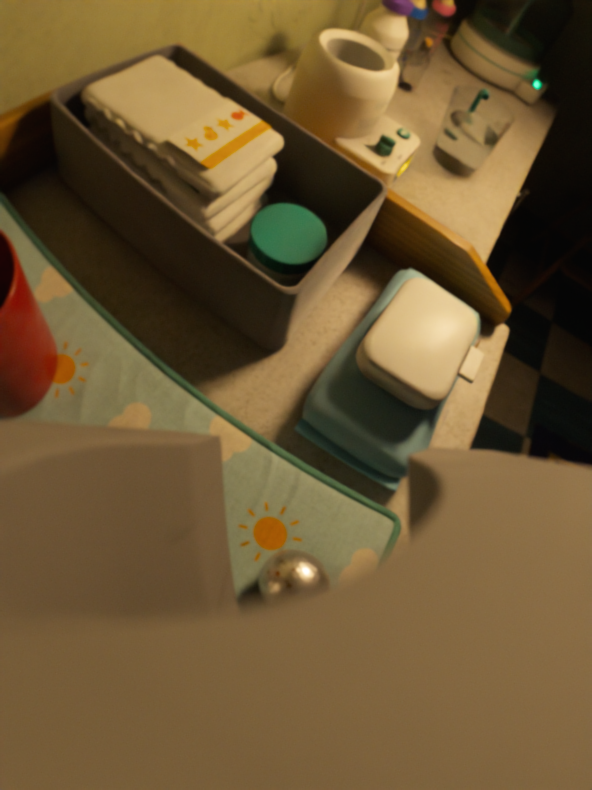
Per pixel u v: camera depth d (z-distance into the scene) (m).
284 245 0.339
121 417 0.196
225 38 0.480
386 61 0.494
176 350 0.274
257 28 0.533
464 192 0.634
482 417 1.395
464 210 0.605
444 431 0.369
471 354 0.344
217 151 0.298
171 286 0.301
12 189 0.234
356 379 0.309
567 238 2.141
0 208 0.198
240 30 0.500
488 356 0.457
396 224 0.437
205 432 0.228
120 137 0.275
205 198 0.296
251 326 0.303
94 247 0.270
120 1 0.282
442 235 0.432
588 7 1.635
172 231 0.264
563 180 2.096
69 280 0.219
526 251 2.166
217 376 0.283
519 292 1.932
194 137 0.291
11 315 0.125
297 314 0.311
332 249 0.317
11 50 0.189
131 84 0.286
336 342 0.367
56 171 0.275
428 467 0.050
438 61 0.908
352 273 0.428
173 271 0.293
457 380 0.415
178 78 0.323
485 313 0.478
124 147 0.276
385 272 0.454
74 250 0.256
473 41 0.920
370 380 0.307
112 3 0.273
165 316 0.283
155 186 0.297
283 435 0.286
